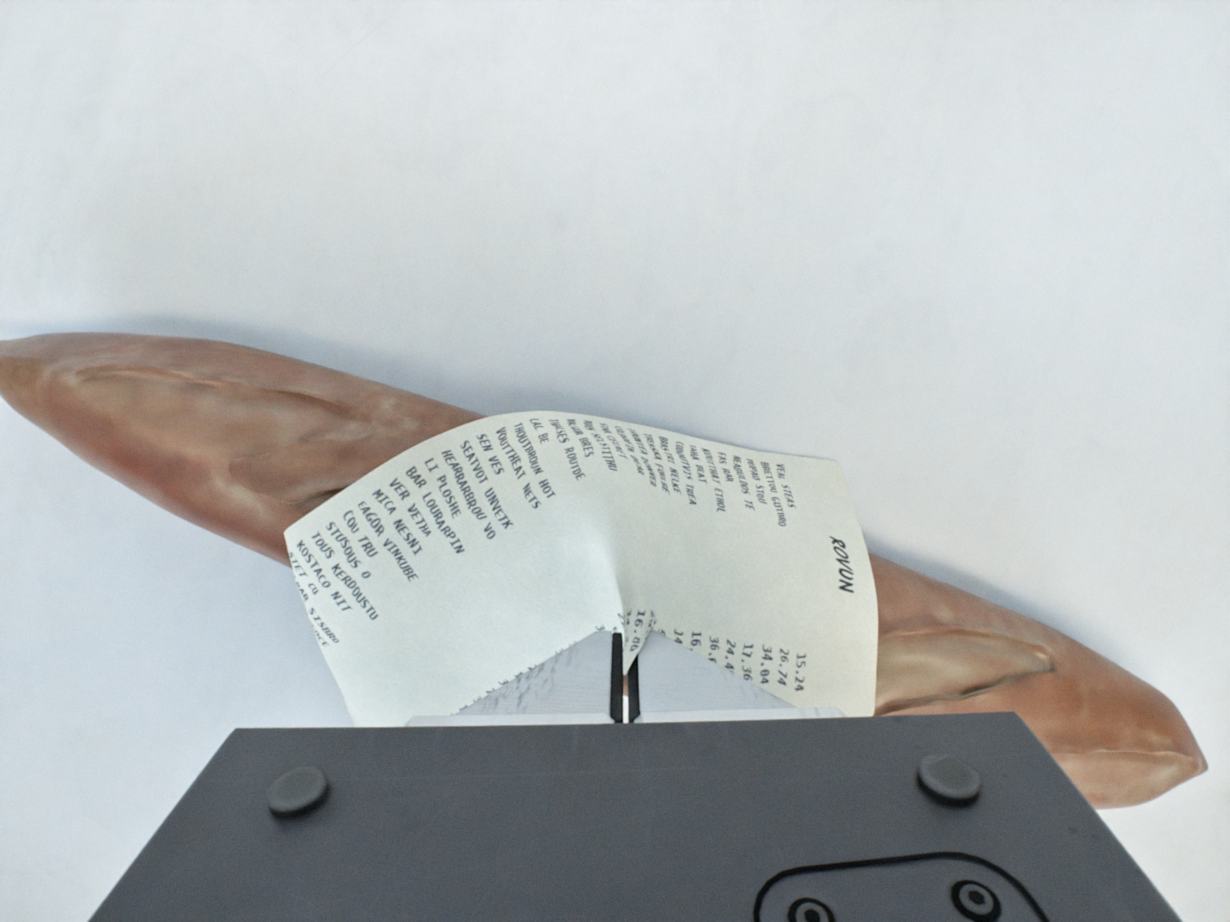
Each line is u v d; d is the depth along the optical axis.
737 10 0.174
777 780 0.070
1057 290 0.180
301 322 0.177
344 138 0.174
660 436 0.169
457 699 0.155
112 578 0.180
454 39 0.173
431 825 0.066
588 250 0.177
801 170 0.177
